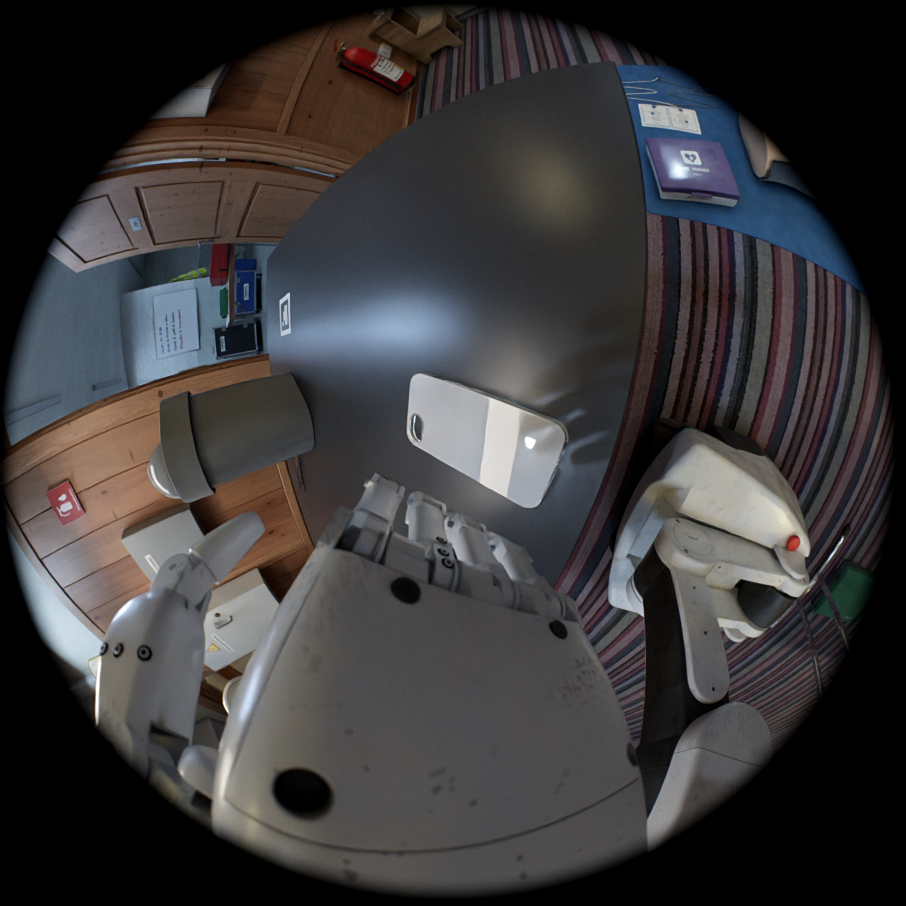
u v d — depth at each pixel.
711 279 0.375
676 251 0.415
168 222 0.417
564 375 0.148
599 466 0.151
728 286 0.343
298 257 0.334
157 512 0.545
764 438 0.391
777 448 0.356
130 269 1.321
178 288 2.122
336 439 0.401
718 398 0.491
